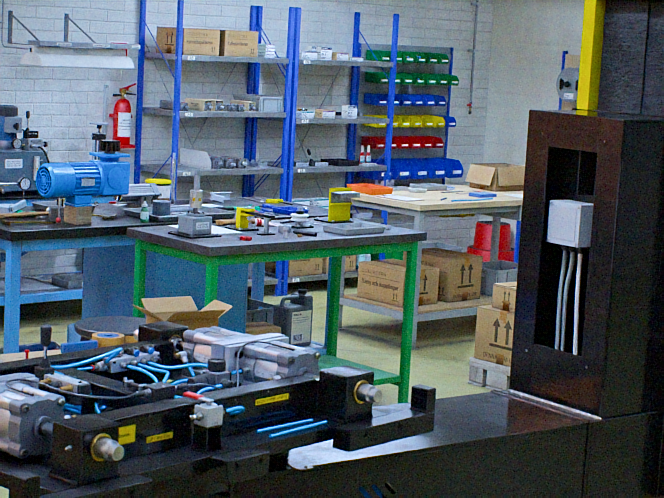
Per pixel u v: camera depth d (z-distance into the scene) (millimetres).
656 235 4175
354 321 9866
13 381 3180
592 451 4130
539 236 4299
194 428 3204
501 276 9786
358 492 3656
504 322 8075
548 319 4471
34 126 9683
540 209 4291
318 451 3681
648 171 4118
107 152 7075
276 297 10581
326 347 8086
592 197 4258
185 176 10522
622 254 4104
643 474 4270
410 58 11538
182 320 5256
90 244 6994
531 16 12034
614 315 4121
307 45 11080
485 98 12404
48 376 3292
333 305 7817
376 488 3752
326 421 3473
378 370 7560
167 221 7251
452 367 8662
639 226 4128
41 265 9862
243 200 8302
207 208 7671
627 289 4137
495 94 12357
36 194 9082
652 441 4272
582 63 4590
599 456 4150
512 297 8073
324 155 11339
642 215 4129
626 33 4500
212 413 3185
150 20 10150
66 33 9735
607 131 4079
